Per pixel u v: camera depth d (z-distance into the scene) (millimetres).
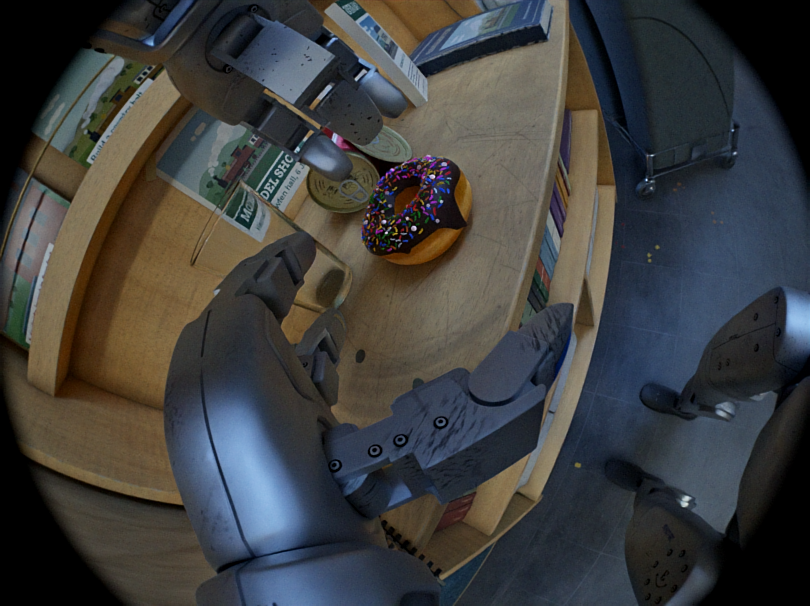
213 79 88
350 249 326
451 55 369
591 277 778
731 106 362
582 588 462
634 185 855
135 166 242
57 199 158
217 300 92
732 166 551
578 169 569
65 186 182
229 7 59
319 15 105
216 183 375
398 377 215
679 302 646
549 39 275
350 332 269
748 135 488
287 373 73
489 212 224
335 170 176
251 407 52
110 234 262
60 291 169
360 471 60
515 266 192
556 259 528
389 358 228
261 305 84
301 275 151
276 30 73
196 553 168
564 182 531
